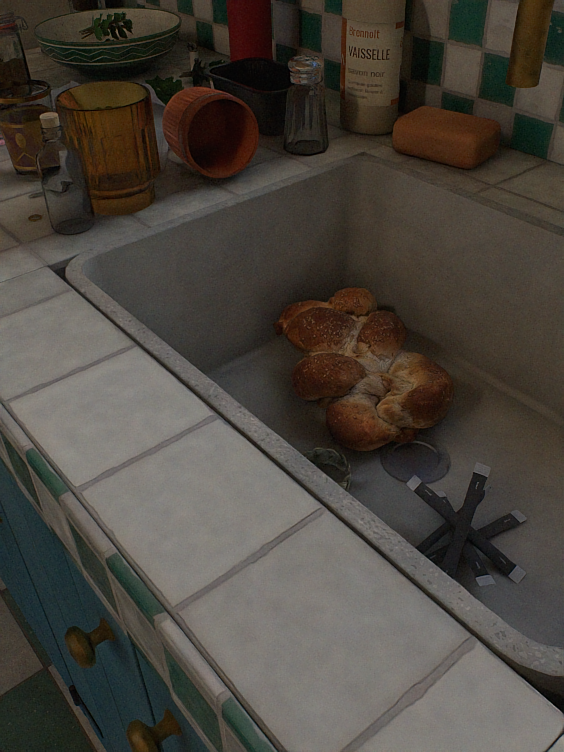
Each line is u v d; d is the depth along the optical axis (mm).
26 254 618
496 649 318
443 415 659
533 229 634
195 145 770
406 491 620
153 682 499
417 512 601
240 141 737
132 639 400
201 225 667
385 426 644
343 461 630
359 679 310
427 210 721
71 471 413
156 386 471
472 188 698
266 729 294
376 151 779
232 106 721
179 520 382
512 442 663
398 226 760
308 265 779
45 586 784
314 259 781
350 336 699
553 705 299
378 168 752
